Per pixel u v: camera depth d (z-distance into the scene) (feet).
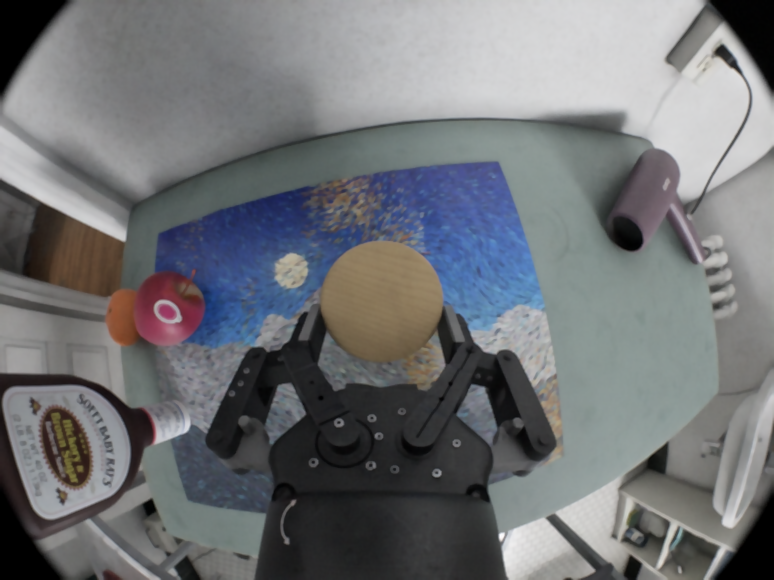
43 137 0.297
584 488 0.684
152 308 0.591
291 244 0.863
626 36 0.413
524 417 0.301
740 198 1.157
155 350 0.802
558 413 0.748
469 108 0.921
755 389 0.956
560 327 0.805
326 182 0.908
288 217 0.882
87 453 0.277
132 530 1.887
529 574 2.602
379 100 0.838
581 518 2.800
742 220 1.206
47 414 0.211
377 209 0.882
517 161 0.927
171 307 0.630
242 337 0.807
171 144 0.730
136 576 0.477
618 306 0.814
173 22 0.305
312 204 0.888
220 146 0.852
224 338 0.801
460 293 0.825
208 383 0.777
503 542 2.472
